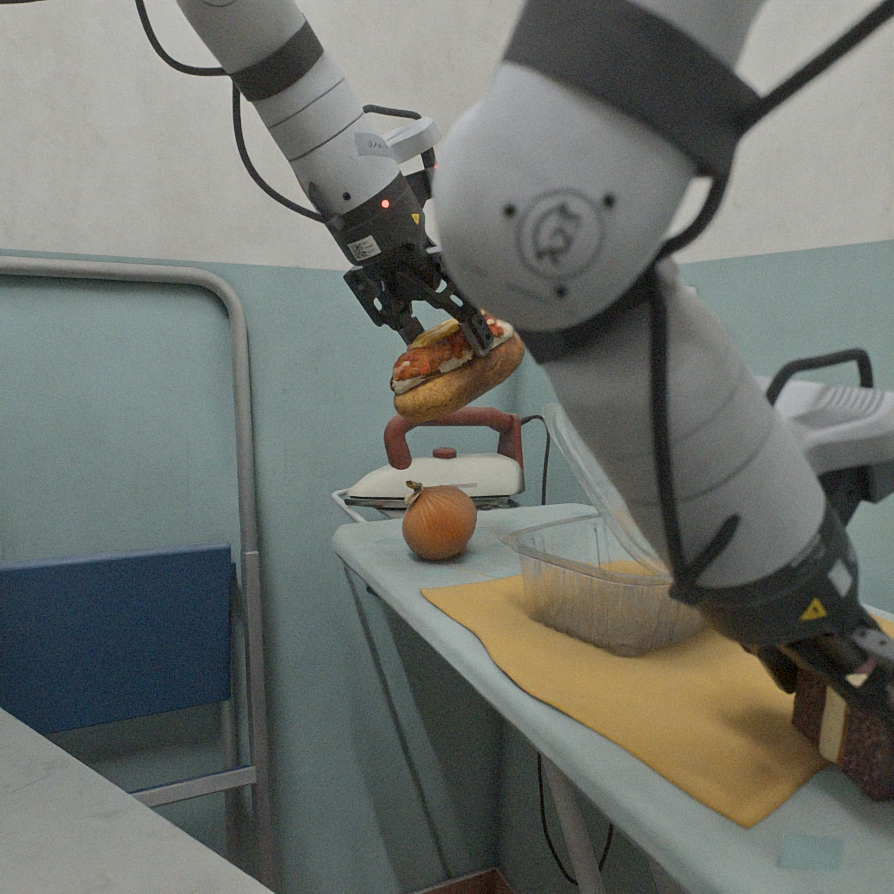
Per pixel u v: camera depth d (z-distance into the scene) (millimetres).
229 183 1012
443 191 216
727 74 202
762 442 272
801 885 300
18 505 958
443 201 216
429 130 568
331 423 1128
